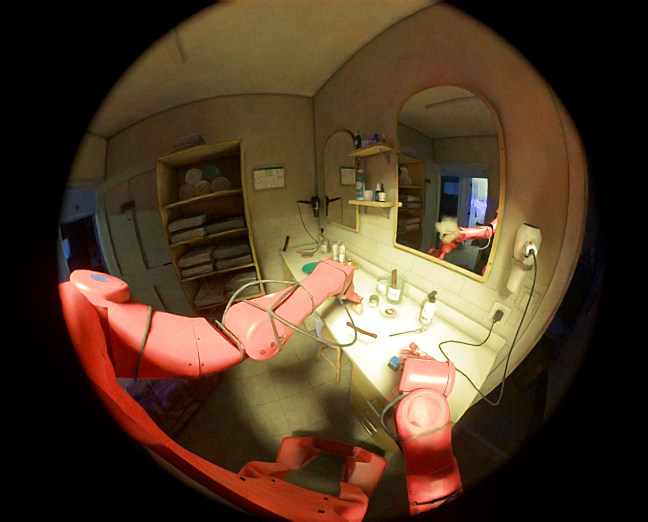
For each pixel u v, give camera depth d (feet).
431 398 0.484
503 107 0.616
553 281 0.588
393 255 3.041
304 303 1.062
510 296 1.154
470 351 1.425
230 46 1.042
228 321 0.775
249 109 3.528
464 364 1.286
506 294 1.208
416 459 0.246
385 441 1.397
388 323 2.248
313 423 2.438
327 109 3.747
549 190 0.533
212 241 4.369
